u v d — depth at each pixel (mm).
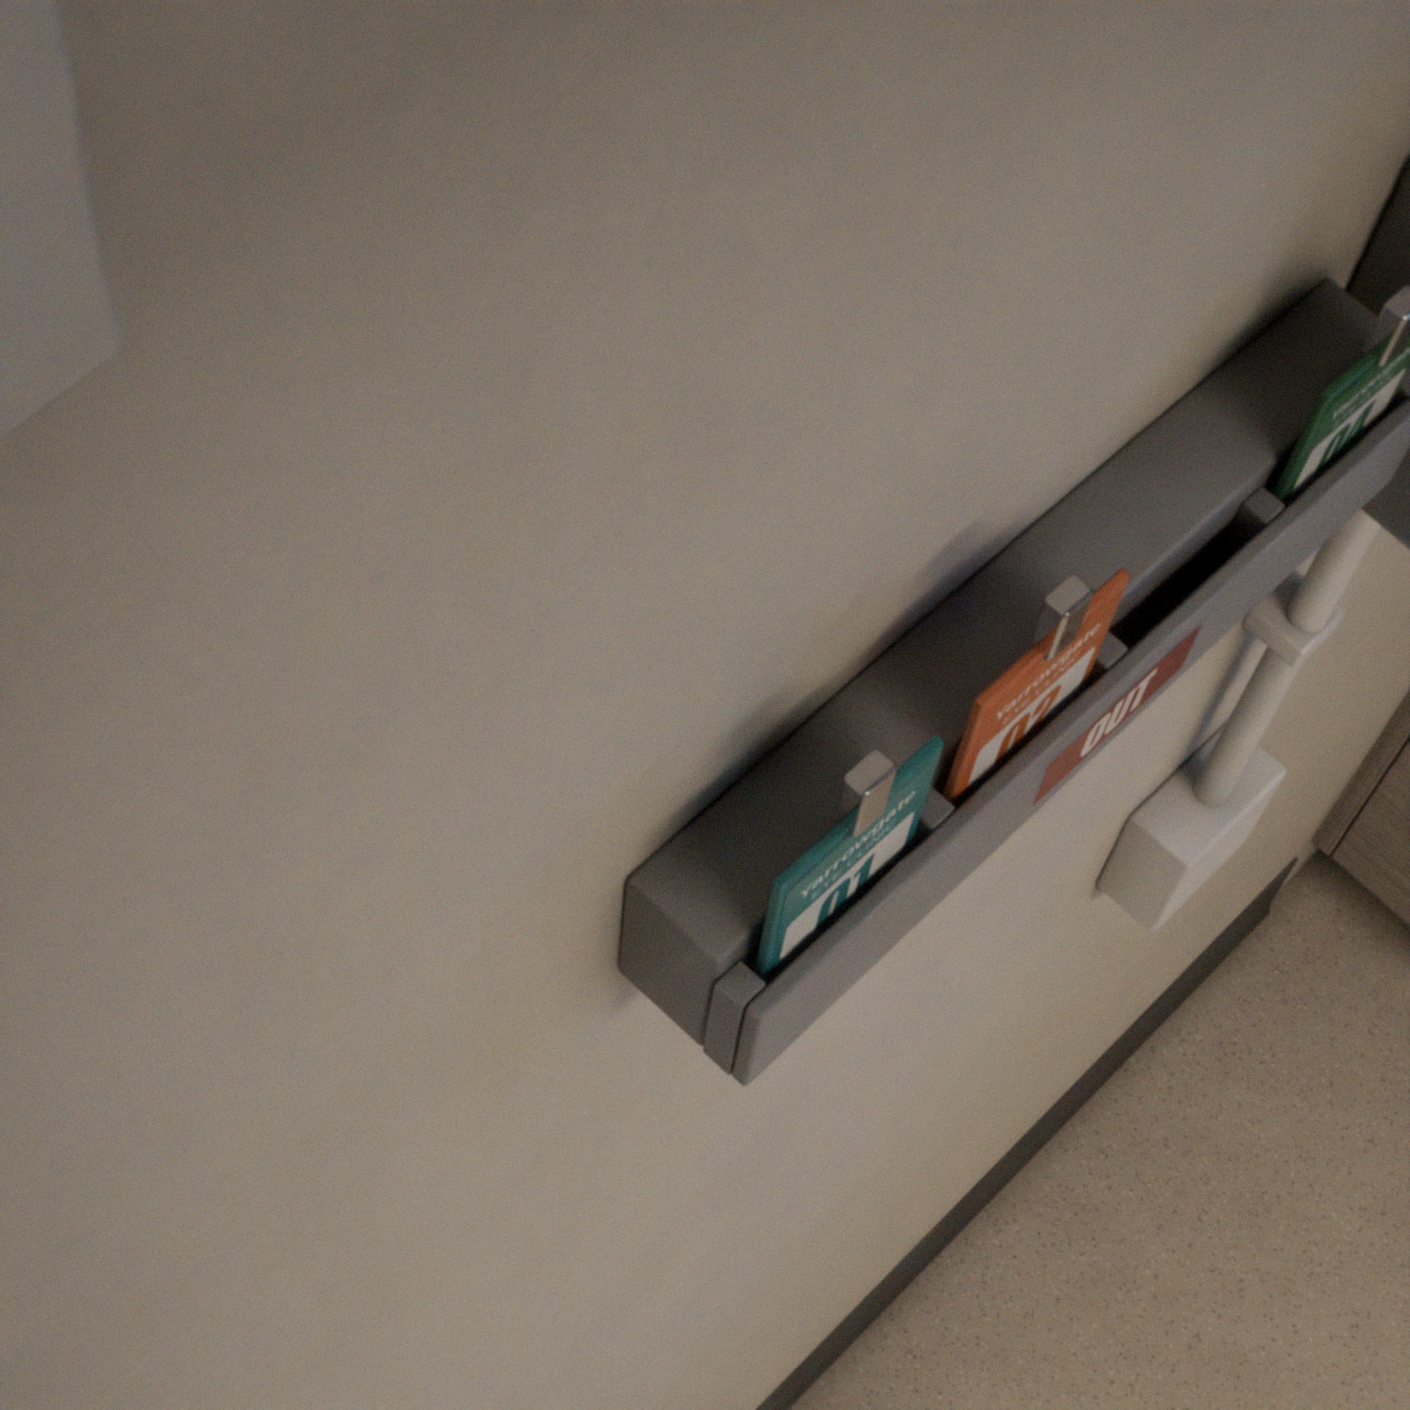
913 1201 1624
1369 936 2110
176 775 392
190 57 263
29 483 300
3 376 251
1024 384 594
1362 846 1970
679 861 632
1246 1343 1960
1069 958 1386
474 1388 932
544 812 547
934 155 451
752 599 554
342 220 314
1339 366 730
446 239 339
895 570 623
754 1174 1085
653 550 487
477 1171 717
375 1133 613
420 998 569
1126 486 699
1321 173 657
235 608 368
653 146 366
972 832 672
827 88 396
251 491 347
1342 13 569
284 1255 623
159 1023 457
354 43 286
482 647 455
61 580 323
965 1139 1607
